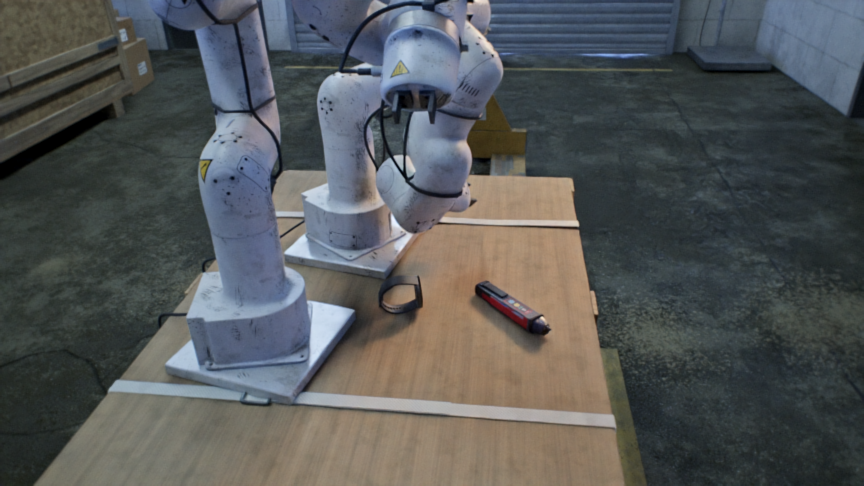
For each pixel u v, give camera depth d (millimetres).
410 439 705
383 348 846
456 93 803
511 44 5056
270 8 5215
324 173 1376
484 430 715
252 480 661
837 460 1459
